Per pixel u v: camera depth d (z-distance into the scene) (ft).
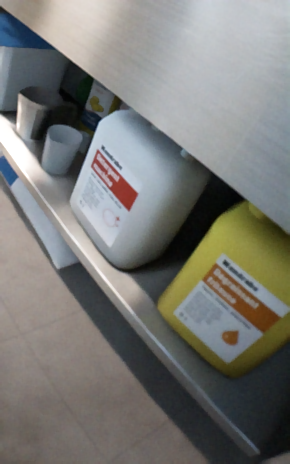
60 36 1.594
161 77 1.137
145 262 1.817
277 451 1.245
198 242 2.112
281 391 1.138
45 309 2.167
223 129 0.950
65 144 2.833
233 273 1.227
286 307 1.039
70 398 1.593
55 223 2.077
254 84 0.872
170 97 1.108
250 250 1.195
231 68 0.930
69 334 2.020
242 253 1.208
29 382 1.645
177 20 1.079
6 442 1.270
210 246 1.337
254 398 1.113
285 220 0.780
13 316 2.057
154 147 1.657
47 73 3.043
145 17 1.188
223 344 1.229
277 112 0.817
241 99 0.904
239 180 0.902
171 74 1.104
